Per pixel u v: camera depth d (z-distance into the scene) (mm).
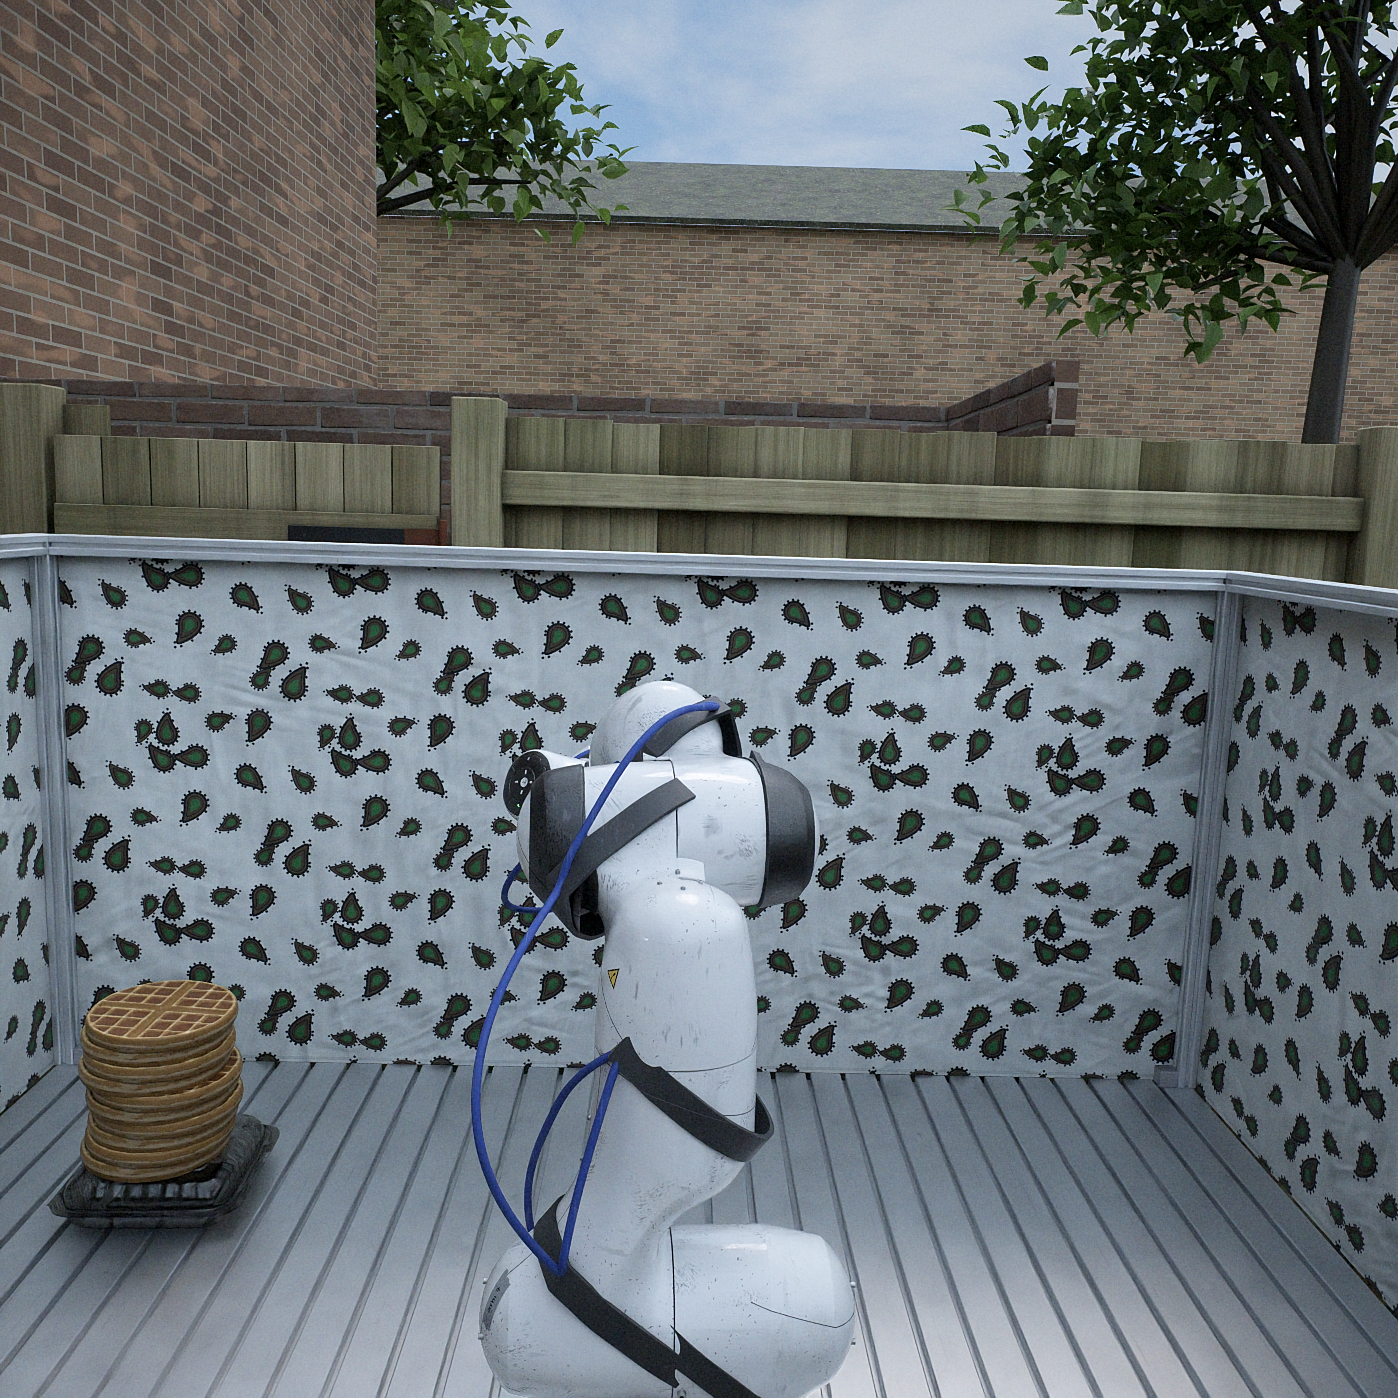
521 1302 806
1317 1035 1623
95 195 4681
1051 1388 1293
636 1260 794
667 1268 823
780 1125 1849
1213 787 1912
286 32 6579
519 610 1877
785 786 885
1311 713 1661
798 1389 821
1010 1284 1465
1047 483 2587
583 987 1970
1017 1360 1334
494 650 1885
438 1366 1296
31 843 1854
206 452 2541
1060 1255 1526
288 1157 1693
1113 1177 1733
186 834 1919
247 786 1909
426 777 1913
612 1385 801
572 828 846
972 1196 1652
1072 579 1858
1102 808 1943
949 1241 1548
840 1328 823
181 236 5418
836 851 1944
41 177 4314
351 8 7654
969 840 1946
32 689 1844
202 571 1858
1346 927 1561
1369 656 1527
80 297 4599
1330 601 1565
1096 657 1906
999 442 2577
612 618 1882
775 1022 1985
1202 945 1953
